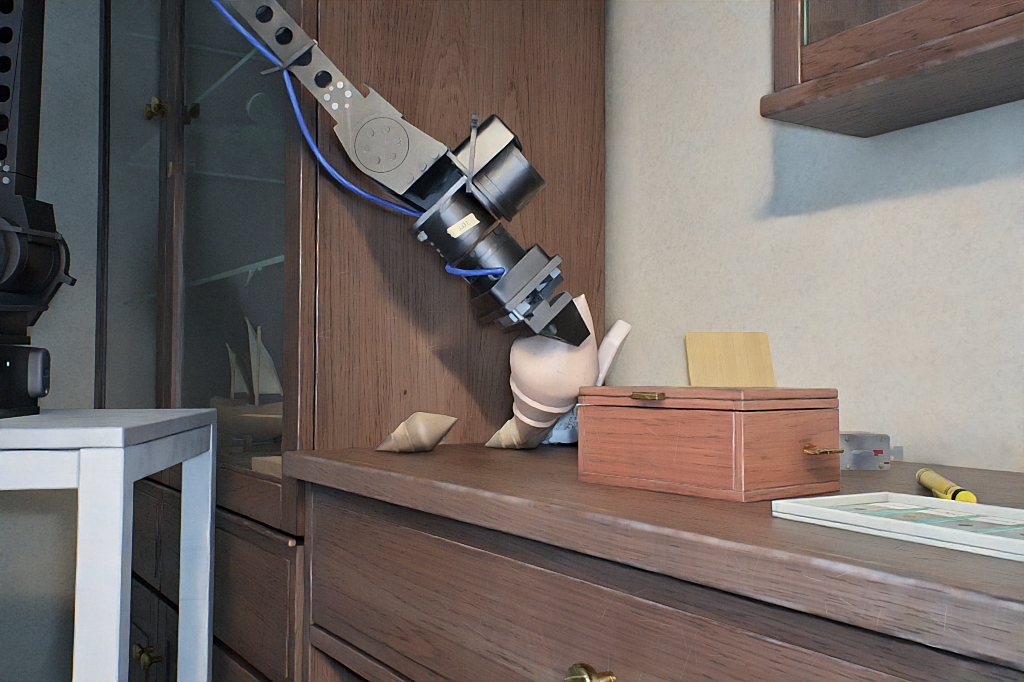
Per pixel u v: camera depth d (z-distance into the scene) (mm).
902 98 810
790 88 839
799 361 1011
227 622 1215
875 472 785
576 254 1241
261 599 1110
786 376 1025
